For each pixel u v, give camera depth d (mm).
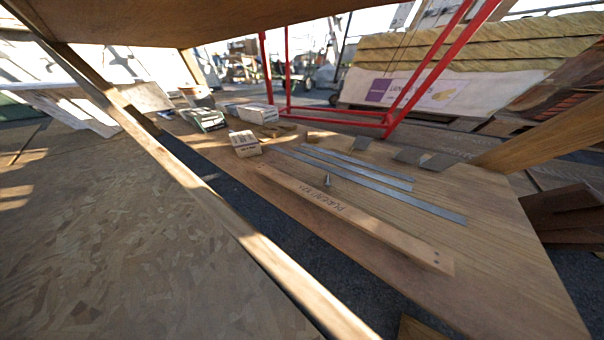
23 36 1403
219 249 389
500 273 194
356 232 246
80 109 939
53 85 749
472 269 198
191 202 529
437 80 922
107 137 1053
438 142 878
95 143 990
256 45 3634
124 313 291
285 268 124
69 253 390
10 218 490
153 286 326
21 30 1352
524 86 756
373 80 1136
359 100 1309
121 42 663
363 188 333
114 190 593
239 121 775
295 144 530
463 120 984
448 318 161
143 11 325
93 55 1739
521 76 736
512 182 575
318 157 448
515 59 728
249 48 3703
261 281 329
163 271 350
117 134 1122
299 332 264
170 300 305
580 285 315
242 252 381
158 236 424
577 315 160
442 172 374
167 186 606
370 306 296
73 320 284
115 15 344
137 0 274
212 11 337
